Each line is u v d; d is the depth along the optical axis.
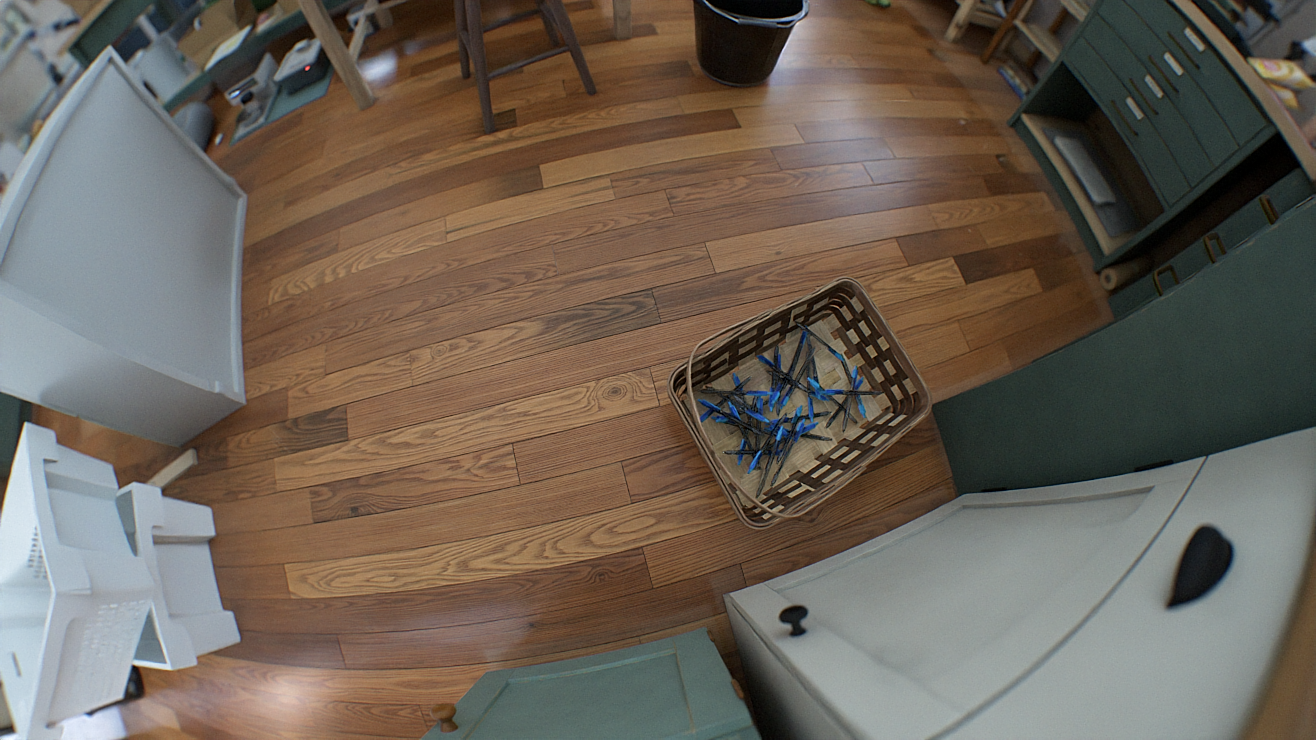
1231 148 0.316
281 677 0.625
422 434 0.822
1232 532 0.099
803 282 0.932
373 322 0.897
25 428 0.240
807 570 0.653
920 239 0.979
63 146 0.259
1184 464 0.236
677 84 1.130
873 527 0.770
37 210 0.217
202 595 0.610
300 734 0.578
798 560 0.754
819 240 0.968
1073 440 0.472
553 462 0.810
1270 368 0.125
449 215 0.984
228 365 0.817
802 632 0.410
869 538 0.763
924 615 0.347
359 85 1.037
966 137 1.119
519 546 0.760
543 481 0.799
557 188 1.005
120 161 0.455
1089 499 0.368
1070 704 0.114
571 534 0.769
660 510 0.785
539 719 0.438
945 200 1.025
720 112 1.094
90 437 0.755
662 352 0.880
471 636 0.701
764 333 0.825
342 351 0.875
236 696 0.580
